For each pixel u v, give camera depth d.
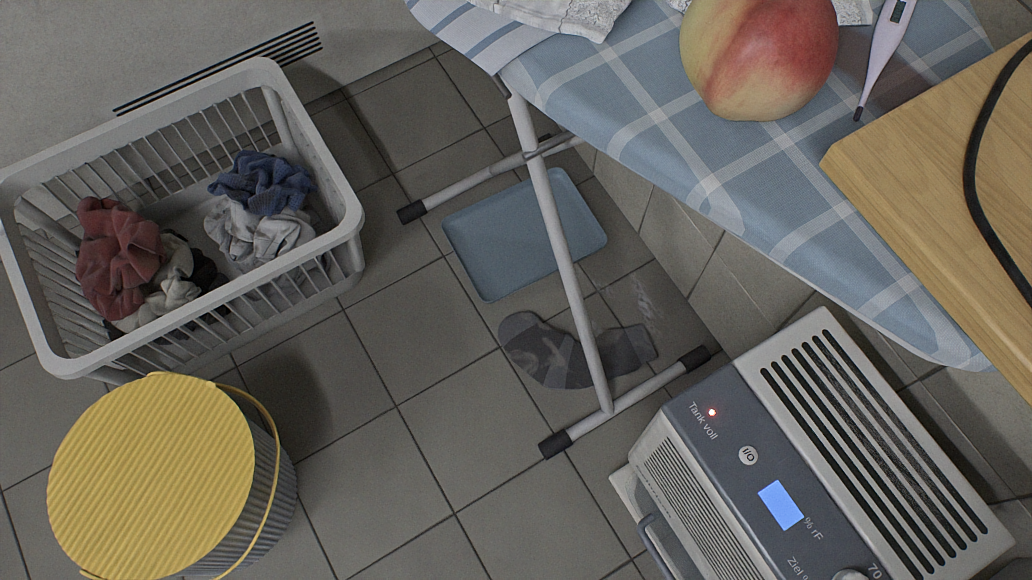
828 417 0.729
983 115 0.340
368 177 1.410
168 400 0.986
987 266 0.316
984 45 0.451
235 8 1.198
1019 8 0.526
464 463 1.204
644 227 1.319
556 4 0.450
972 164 0.330
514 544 1.156
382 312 1.305
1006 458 0.771
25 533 1.163
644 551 1.154
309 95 1.449
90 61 1.137
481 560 1.149
